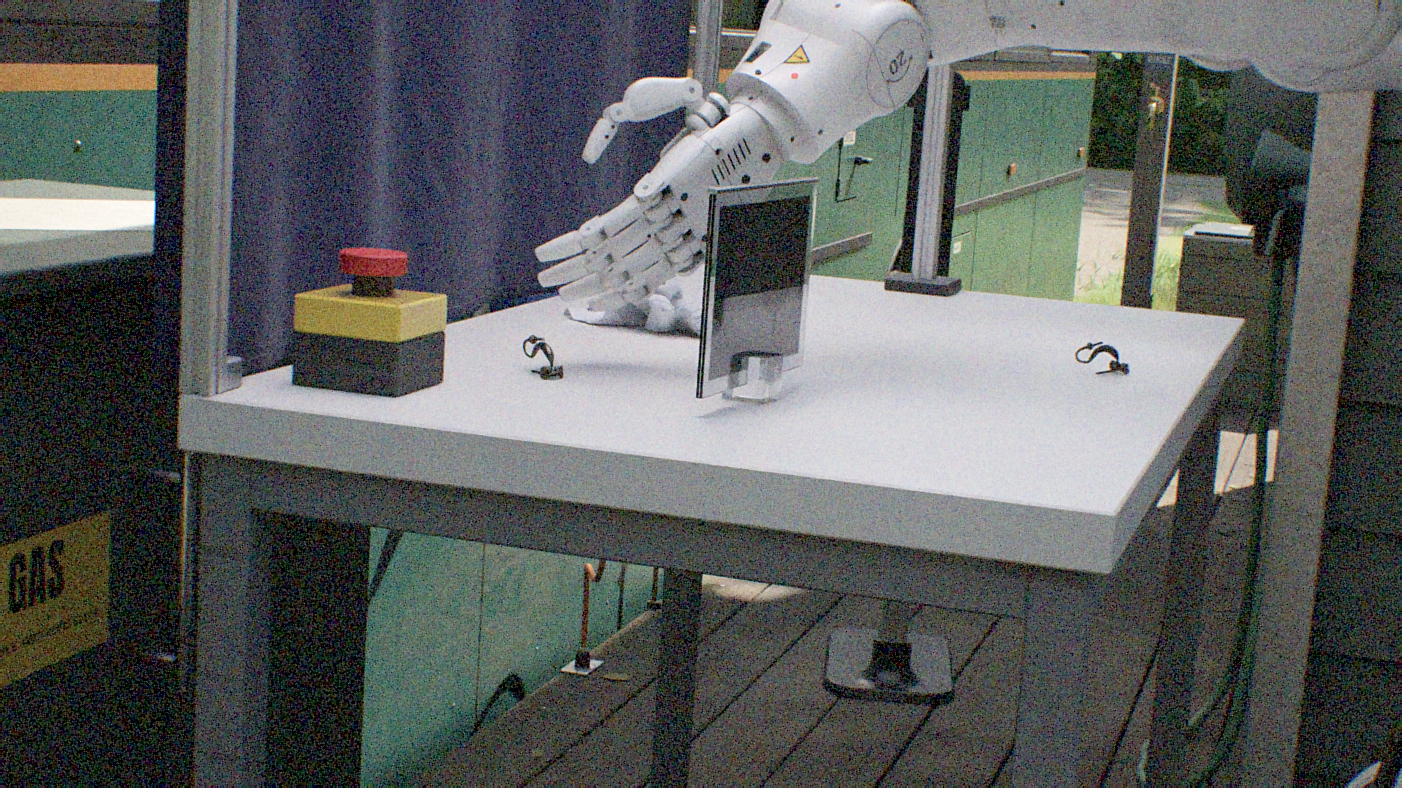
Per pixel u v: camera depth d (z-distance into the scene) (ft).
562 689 11.145
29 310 4.492
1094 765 10.539
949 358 5.266
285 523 5.693
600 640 12.321
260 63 4.293
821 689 11.453
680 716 7.094
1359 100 6.458
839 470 3.814
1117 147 84.660
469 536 4.007
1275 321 10.393
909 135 18.715
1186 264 21.797
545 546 3.966
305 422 4.034
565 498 3.904
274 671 5.731
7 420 4.463
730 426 4.163
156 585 5.105
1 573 4.502
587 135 6.067
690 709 7.150
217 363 4.116
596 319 5.391
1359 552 6.750
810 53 4.739
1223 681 11.163
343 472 4.063
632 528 3.911
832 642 12.144
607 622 12.404
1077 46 4.734
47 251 4.703
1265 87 9.717
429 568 9.873
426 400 4.213
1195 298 21.821
